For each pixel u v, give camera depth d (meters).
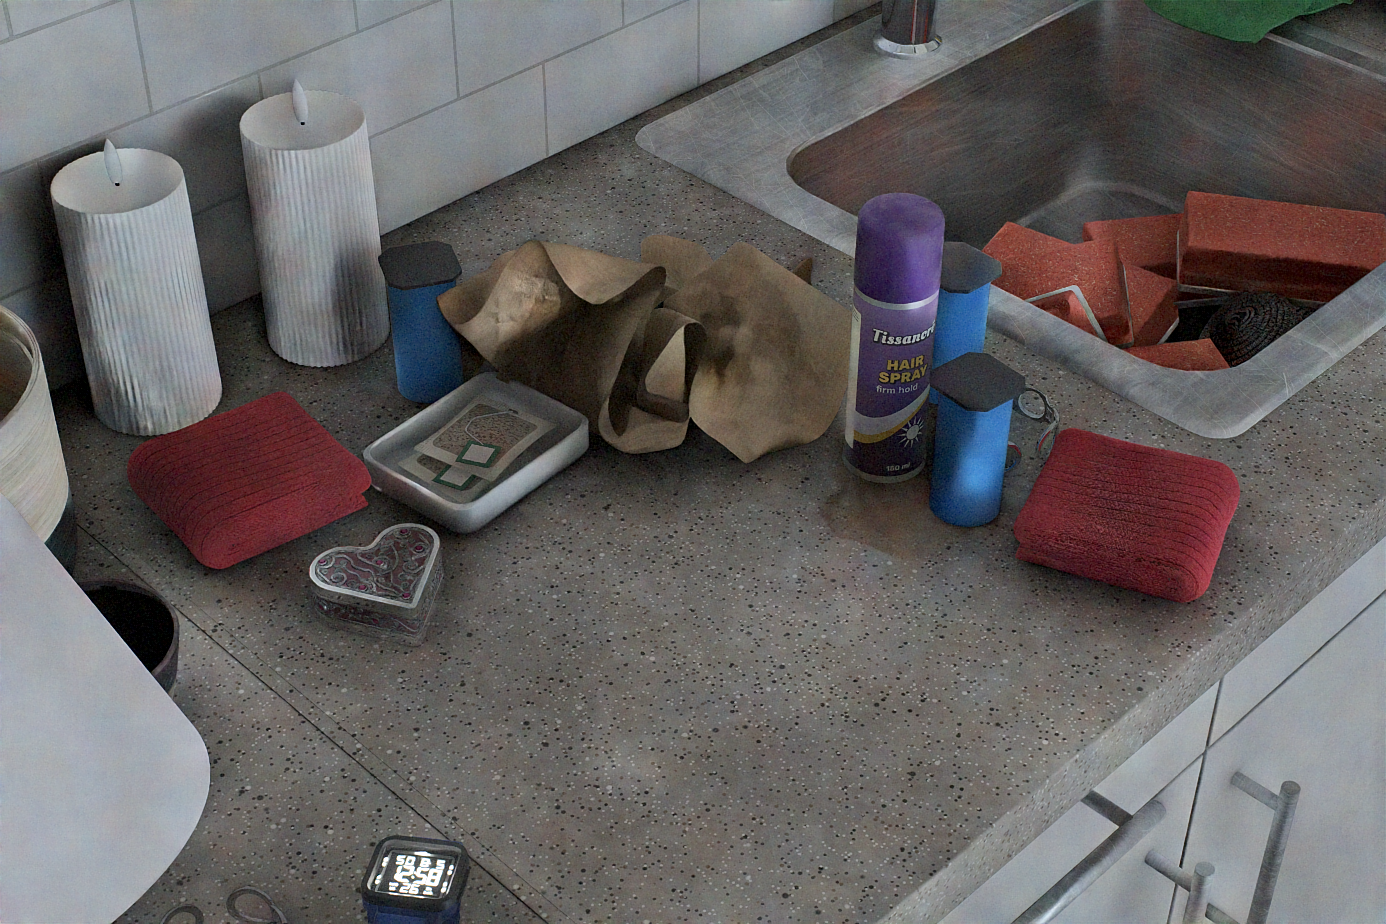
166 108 1.222
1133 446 1.159
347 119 1.217
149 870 0.596
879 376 1.143
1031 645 1.082
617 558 1.135
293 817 0.987
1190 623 1.096
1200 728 1.251
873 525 1.158
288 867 0.963
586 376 1.204
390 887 0.880
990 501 1.149
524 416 1.206
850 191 1.550
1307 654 1.335
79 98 1.176
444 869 0.890
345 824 0.983
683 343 1.168
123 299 1.163
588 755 1.019
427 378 1.235
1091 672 1.066
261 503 1.118
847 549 1.142
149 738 0.619
